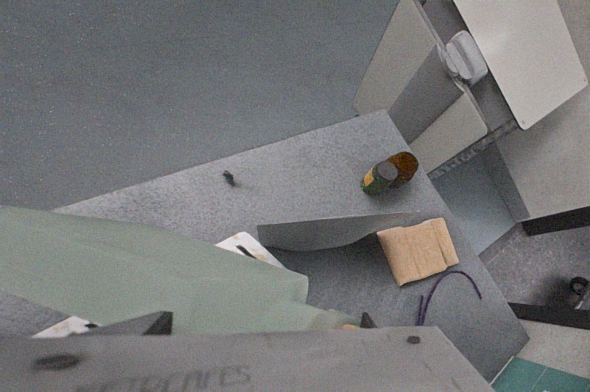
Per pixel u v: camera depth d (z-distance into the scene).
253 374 0.089
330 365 0.103
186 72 0.960
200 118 0.980
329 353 0.110
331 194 0.468
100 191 0.844
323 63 1.222
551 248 2.197
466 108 0.771
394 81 0.849
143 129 0.898
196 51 0.976
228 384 0.083
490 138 0.920
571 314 0.757
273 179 0.419
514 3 0.809
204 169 0.373
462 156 1.053
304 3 1.180
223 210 0.384
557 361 0.649
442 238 0.566
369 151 0.507
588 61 1.107
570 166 1.428
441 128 0.877
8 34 0.752
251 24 1.071
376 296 0.511
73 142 0.815
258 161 0.409
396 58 0.785
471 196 1.715
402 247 0.504
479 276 0.661
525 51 0.835
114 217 0.326
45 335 0.278
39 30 0.782
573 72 0.992
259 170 0.409
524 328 0.824
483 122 0.772
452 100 0.768
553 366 0.642
